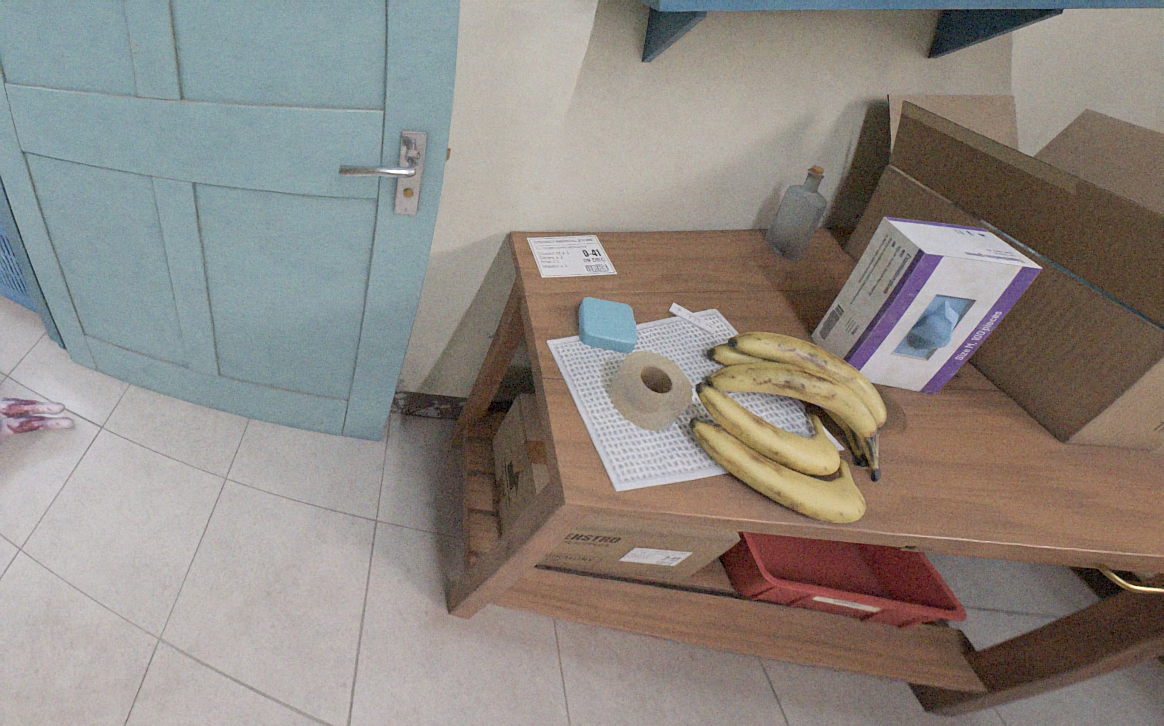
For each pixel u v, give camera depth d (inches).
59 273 42.98
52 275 43.63
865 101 14.40
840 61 15.05
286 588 22.09
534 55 25.20
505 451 24.08
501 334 27.05
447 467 29.54
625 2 21.80
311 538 25.96
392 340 30.13
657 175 22.41
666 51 20.99
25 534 27.13
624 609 12.56
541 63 25.09
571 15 23.60
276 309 33.82
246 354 36.81
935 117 9.95
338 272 30.64
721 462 8.80
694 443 10.18
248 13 28.24
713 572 12.09
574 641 13.61
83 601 21.71
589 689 11.01
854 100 14.78
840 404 7.60
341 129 27.49
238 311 35.44
